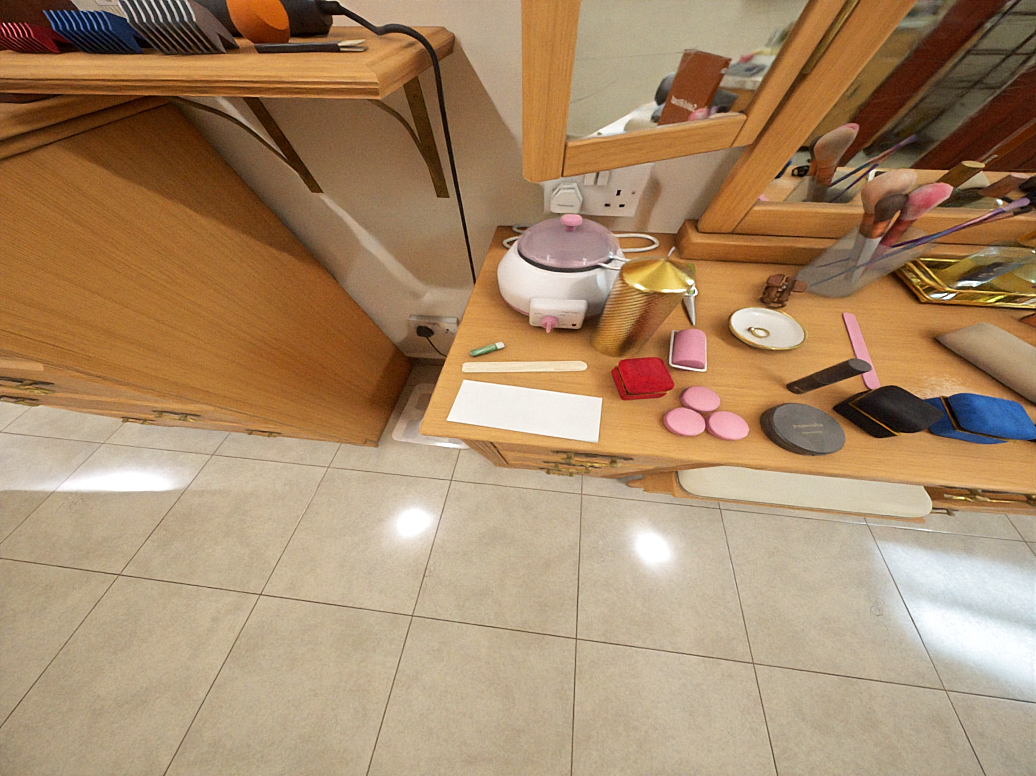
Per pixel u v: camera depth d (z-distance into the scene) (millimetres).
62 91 237
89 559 839
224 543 859
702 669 698
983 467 276
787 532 861
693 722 650
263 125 418
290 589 794
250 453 1015
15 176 286
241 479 964
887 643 721
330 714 662
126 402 557
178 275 421
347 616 760
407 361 1166
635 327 289
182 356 439
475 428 303
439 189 483
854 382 331
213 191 448
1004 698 666
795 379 335
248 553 843
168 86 225
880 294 416
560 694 676
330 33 286
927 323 383
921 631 733
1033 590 778
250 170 488
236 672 702
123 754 631
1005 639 723
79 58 222
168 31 214
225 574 815
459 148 423
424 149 427
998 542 842
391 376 1058
